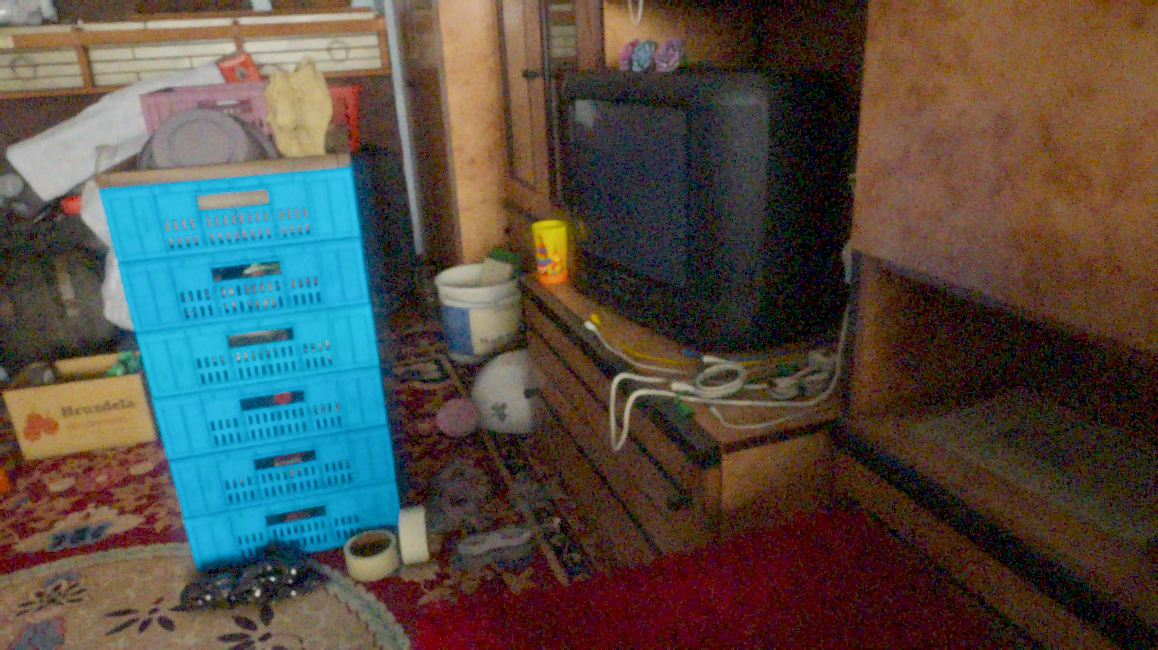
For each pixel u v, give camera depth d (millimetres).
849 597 852
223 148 1407
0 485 1893
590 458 1574
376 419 1555
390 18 3256
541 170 2261
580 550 1585
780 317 1332
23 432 2032
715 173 1240
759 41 1834
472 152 2623
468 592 1482
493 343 2492
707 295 1317
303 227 1402
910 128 890
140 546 1673
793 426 1092
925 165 878
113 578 1575
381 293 3080
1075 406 1106
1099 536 833
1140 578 770
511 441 2025
